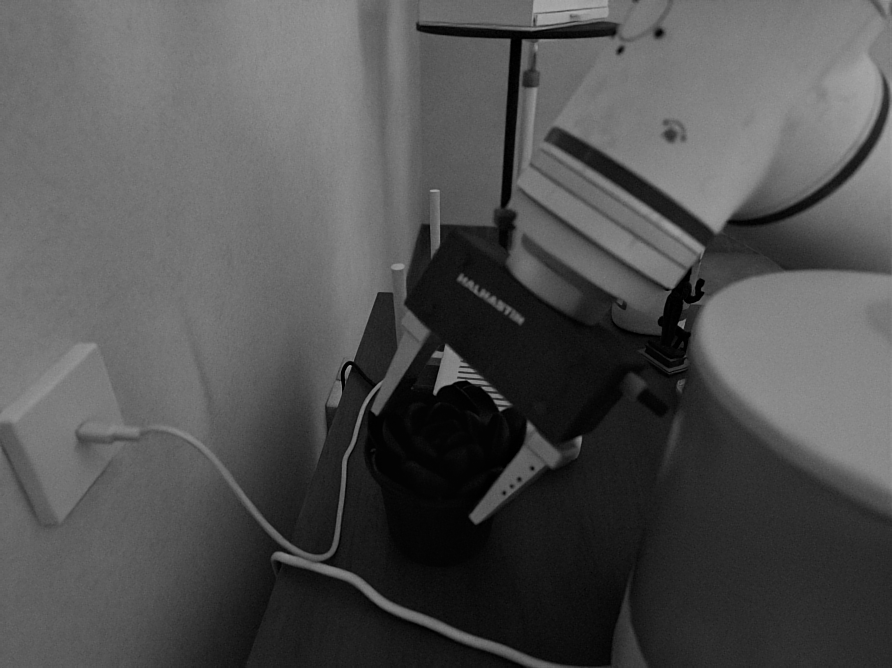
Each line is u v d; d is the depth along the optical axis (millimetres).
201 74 468
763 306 247
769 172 279
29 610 307
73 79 323
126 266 379
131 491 396
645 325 670
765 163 273
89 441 319
